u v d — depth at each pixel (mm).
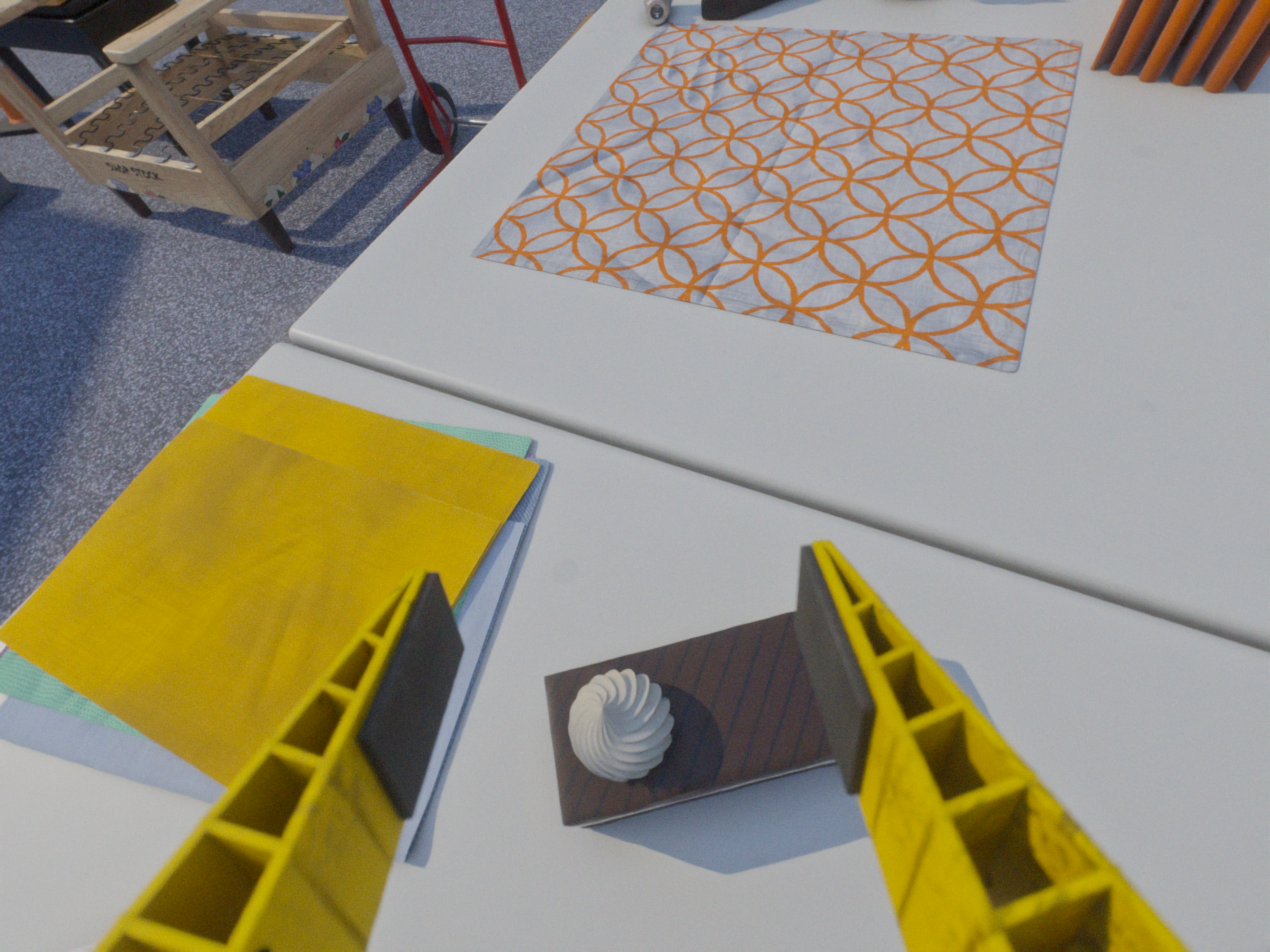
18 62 2207
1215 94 429
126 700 282
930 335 346
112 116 1876
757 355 356
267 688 277
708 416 337
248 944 55
